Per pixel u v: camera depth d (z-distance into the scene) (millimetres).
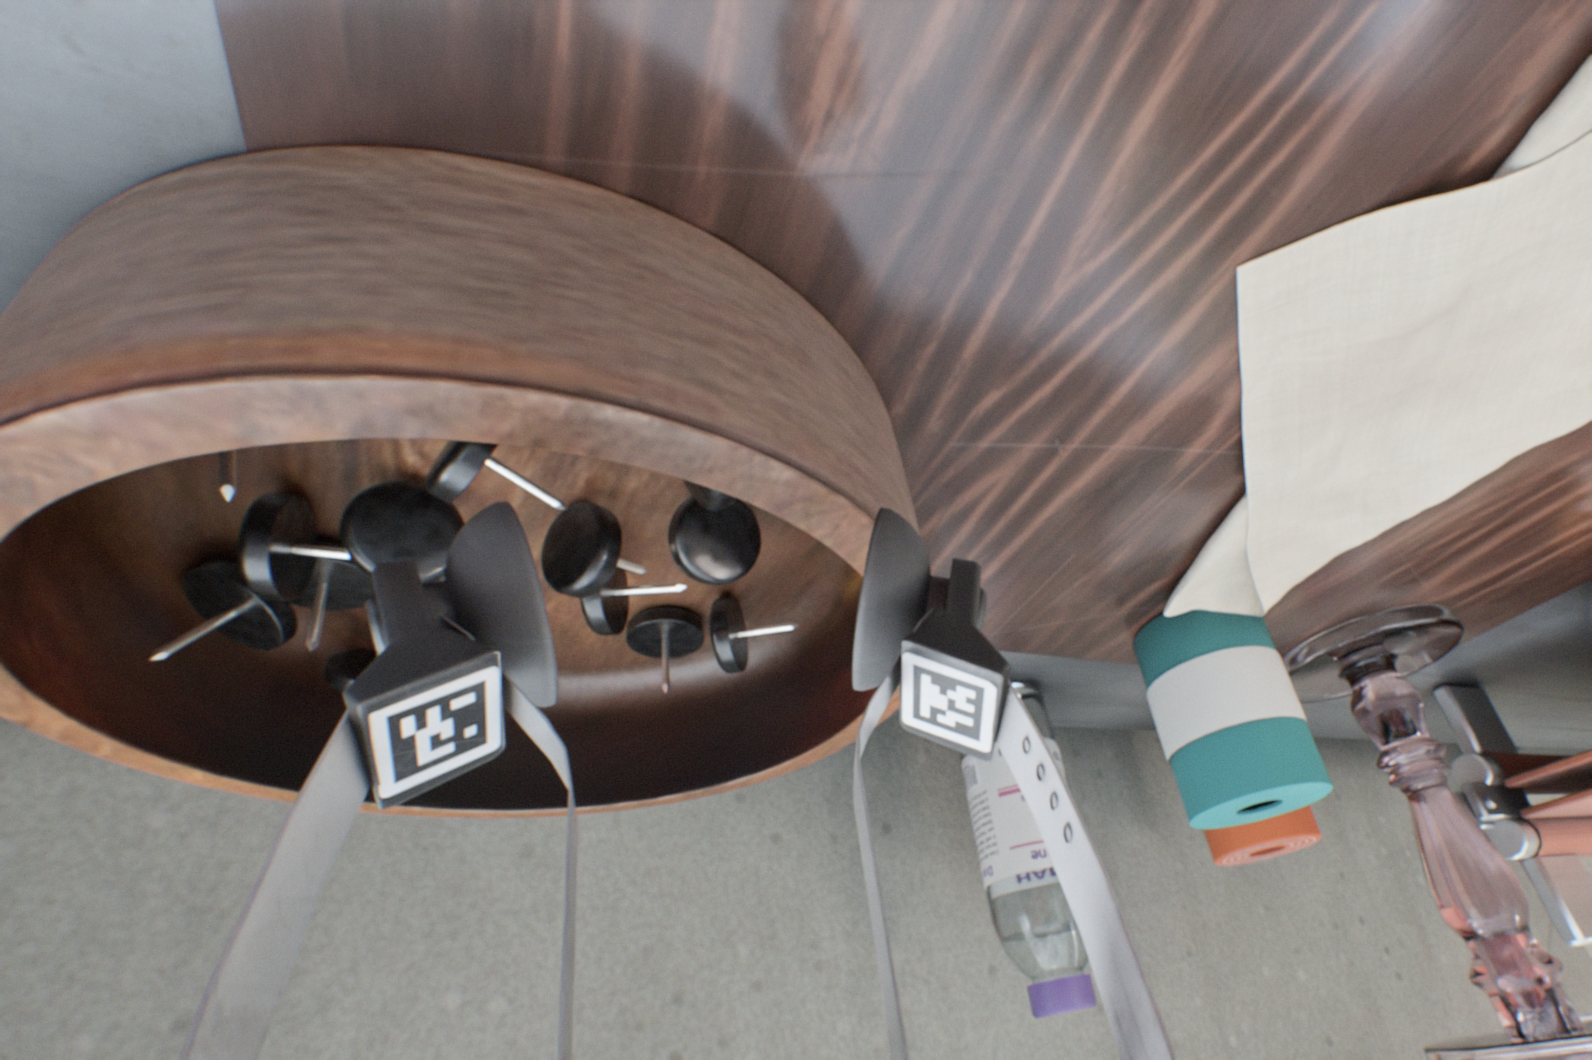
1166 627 433
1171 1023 542
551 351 156
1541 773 566
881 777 532
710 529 260
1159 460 319
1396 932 698
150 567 243
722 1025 412
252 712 274
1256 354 273
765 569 314
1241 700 400
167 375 138
